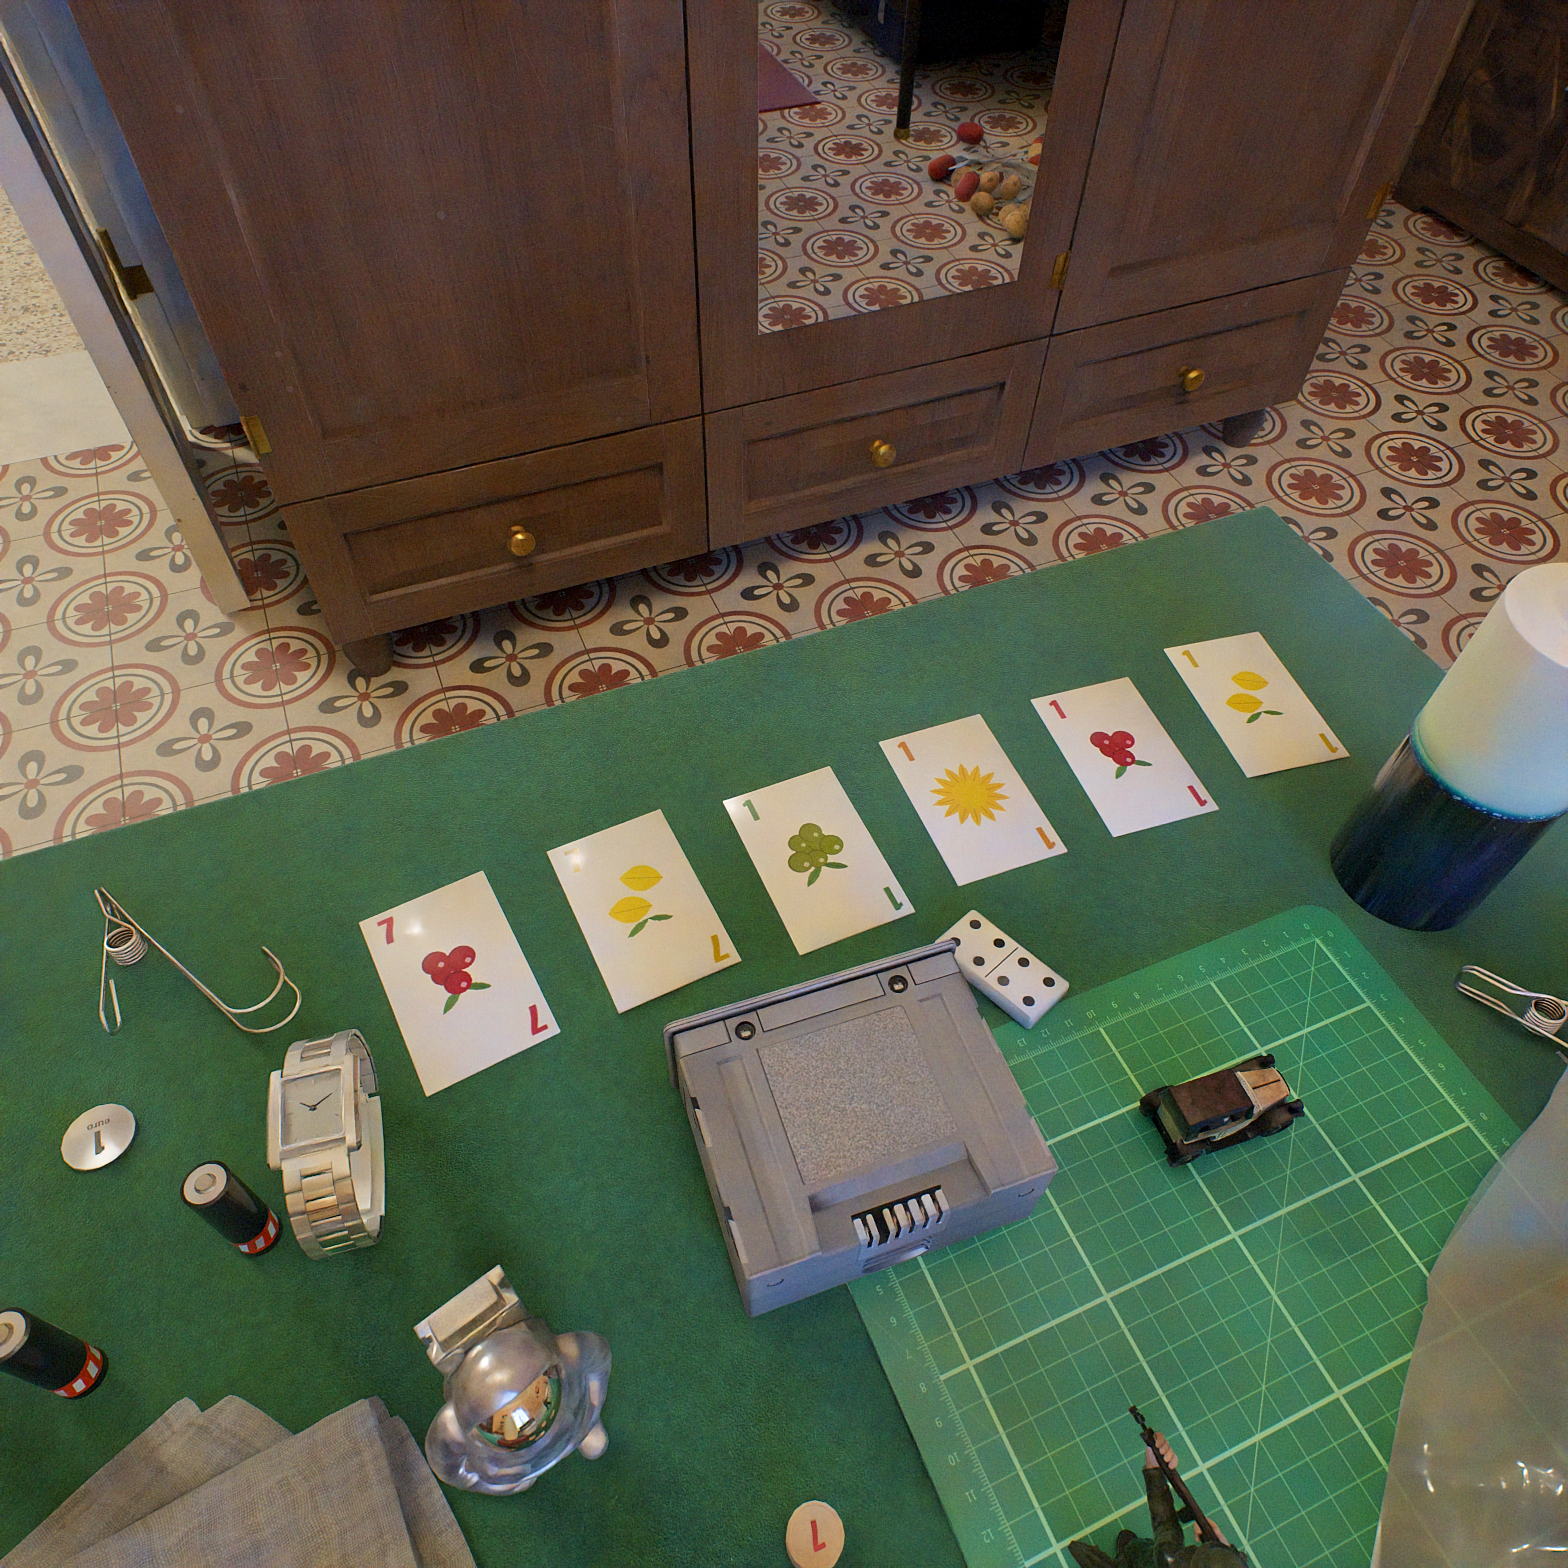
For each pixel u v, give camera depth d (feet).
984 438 5.346
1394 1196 1.278
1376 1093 1.353
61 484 5.883
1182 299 5.166
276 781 4.720
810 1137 1.152
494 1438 0.865
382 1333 1.180
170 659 5.137
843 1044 1.216
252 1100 1.331
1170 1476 0.936
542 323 4.064
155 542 5.624
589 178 3.769
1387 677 1.794
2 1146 1.294
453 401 4.174
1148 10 4.100
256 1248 1.204
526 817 1.591
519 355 4.119
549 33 3.418
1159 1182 1.281
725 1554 1.070
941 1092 1.185
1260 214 4.995
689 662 5.195
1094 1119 1.325
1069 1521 1.082
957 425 5.194
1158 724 1.719
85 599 5.364
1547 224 7.244
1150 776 1.656
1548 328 7.104
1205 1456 1.118
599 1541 1.074
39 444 6.084
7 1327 1.027
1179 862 1.566
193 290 3.550
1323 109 4.717
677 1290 1.210
